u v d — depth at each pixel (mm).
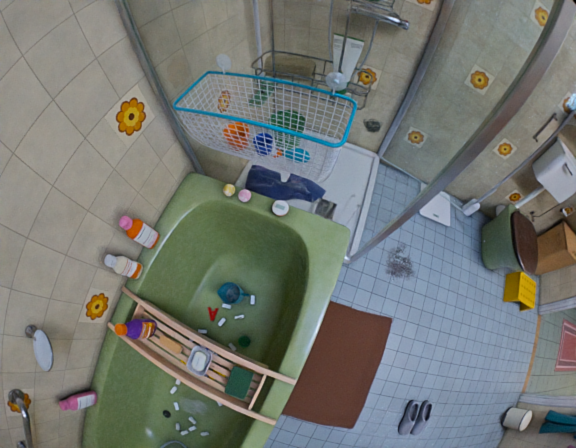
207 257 1129
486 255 1246
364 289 1267
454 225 1411
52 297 392
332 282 734
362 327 1176
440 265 1302
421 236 1385
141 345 663
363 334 1160
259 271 1159
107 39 296
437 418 887
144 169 661
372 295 1251
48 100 242
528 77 132
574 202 624
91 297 559
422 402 957
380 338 1142
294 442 915
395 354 1106
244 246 1125
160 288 865
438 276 1274
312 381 1067
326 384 1057
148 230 719
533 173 826
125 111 482
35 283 329
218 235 1081
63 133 323
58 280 413
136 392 783
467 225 1410
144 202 720
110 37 300
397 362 1086
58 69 224
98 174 481
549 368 757
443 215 1417
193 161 896
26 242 292
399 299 1234
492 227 1233
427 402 923
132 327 573
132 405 746
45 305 365
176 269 942
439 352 1080
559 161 518
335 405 1002
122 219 607
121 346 669
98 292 591
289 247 944
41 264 348
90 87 336
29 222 294
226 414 879
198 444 788
